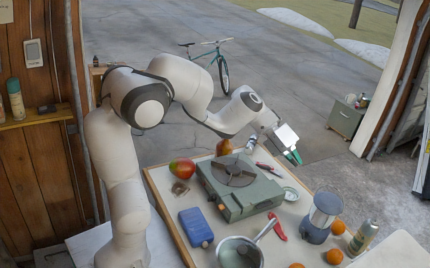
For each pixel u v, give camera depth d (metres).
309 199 1.322
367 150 3.161
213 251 1.041
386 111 2.863
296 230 1.165
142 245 0.958
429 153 2.509
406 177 2.973
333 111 3.503
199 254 1.025
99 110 0.666
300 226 1.149
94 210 1.617
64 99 1.282
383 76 2.734
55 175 1.481
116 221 0.755
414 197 2.705
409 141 3.650
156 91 0.621
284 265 1.027
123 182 0.824
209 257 1.020
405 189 2.799
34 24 1.038
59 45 1.141
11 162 1.315
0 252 1.402
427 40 2.558
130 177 0.834
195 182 1.322
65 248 1.535
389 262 0.692
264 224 1.171
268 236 1.124
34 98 1.211
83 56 1.216
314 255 1.075
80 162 1.510
